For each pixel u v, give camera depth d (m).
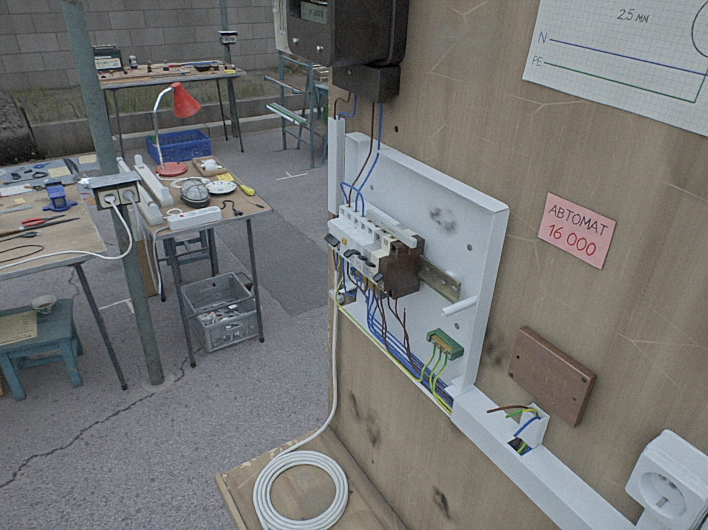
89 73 1.668
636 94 0.421
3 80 5.910
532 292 0.572
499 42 0.521
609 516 0.547
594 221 0.482
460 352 0.695
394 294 0.704
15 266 1.824
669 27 0.388
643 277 0.458
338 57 0.602
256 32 7.192
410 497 0.954
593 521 0.542
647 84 0.412
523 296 0.585
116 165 1.849
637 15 0.404
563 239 0.517
